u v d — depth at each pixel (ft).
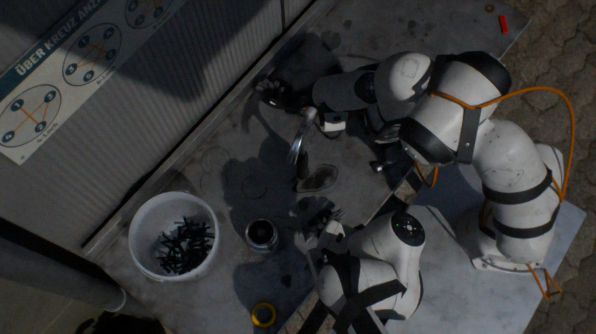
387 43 5.850
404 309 3.404
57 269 4.499
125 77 4.061
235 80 5.607
